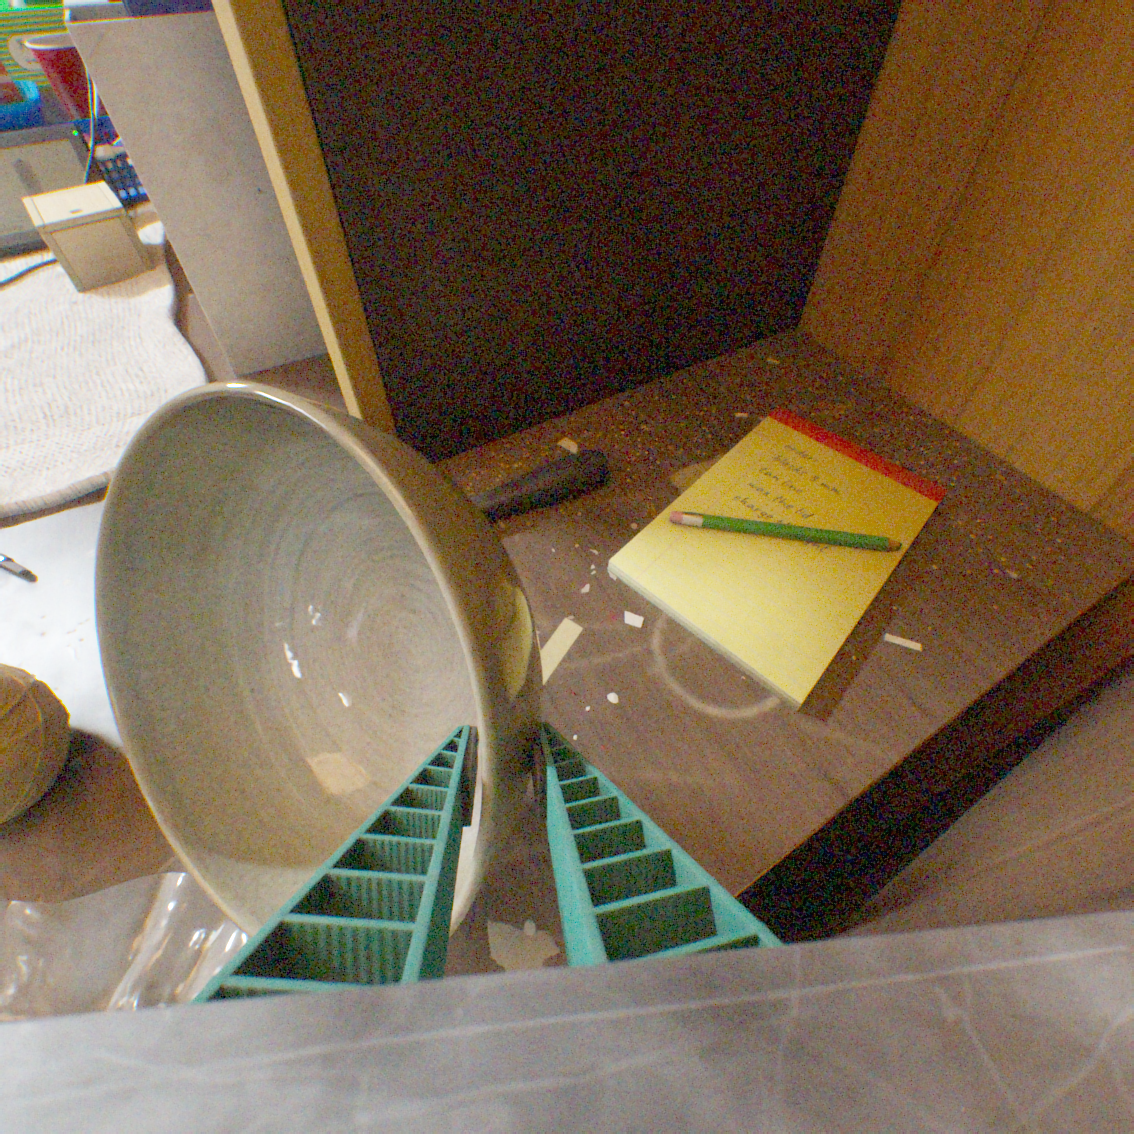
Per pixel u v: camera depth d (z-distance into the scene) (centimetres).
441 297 30.3
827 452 37.0
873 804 63.7
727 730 26.1
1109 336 31.2
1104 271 30.4
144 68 30.7
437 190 26.9
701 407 41.3
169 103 32.0
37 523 33.7
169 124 32.6
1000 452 38.3
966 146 33.7
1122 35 26.8
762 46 30.9
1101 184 29.2
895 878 23.9
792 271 43.7
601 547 32.9
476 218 28.7
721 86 31.1
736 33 29.7
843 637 28.2
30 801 22.9
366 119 23.7
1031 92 30.3
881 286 41.2
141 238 56.8
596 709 26.6
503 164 27.7
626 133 30.0
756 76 31.8
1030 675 42.2
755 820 23.6
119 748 25.3
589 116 28.4
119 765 24.8
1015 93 30.9
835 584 30.3
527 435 39.2
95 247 49.1
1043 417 35.3
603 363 39.5
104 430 38.2
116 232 49.4
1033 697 42.7
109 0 32.5
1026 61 30.0
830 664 28.2
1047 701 41.8
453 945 20.8
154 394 40.9
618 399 41.9
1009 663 28.4
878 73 36.3
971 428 39.4
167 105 32.0
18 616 29.6
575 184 30.3
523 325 34.1
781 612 29.2
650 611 30.1
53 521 33.8
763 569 30.9
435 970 6.8
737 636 28.2
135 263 51.4
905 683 27.6
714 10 28.4
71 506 34.5
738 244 39.1
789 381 43.5
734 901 6.7
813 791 24.4
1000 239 33.9
